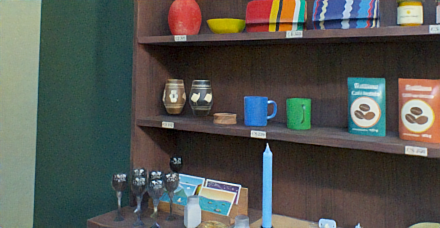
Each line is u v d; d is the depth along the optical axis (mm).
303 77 1523
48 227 2270
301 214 1503
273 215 1522
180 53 1828
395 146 1120
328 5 1344
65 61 2261
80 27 2209
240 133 1372
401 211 1328
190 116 1711
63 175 2225
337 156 1444
